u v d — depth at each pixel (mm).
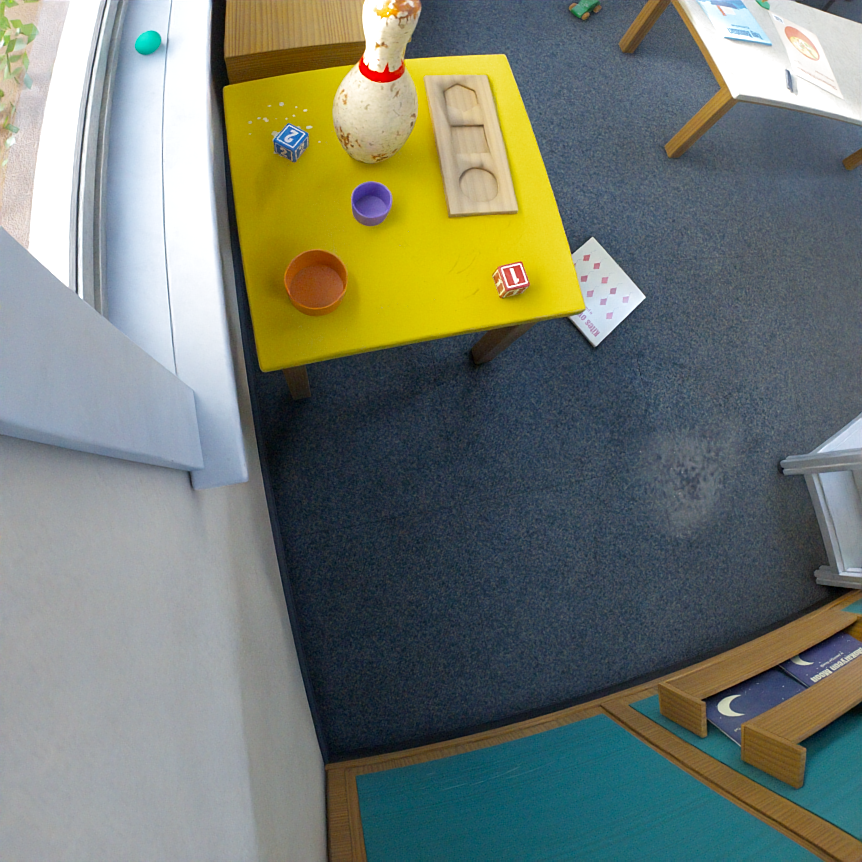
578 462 1466
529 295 959
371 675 1339
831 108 1266
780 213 1665
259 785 542
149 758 288
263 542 1067
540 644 1405
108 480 341
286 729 825
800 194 1694
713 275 1588
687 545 1488
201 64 613
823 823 559
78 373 273
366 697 1331
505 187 961
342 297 882
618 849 694
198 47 615
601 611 1435
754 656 1097
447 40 1551
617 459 1482
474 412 1441
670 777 862
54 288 248
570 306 968
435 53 1539
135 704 296
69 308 267
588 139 1576
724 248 1606
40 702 190
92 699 242
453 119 962
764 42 1240
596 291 1512
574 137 1570
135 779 257
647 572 1464
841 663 1003
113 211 581
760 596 1509
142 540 387
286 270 854
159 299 580
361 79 730
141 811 247
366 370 1413
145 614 358
